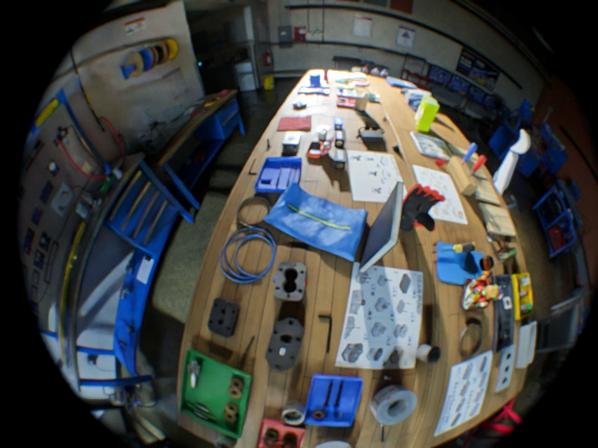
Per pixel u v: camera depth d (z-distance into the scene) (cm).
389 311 37.5
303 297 39.0
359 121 86.4
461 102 315.5
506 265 39.8
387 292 40.2
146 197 91.5
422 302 38.0
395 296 39.5
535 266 107.3
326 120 85.8
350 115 90.4
